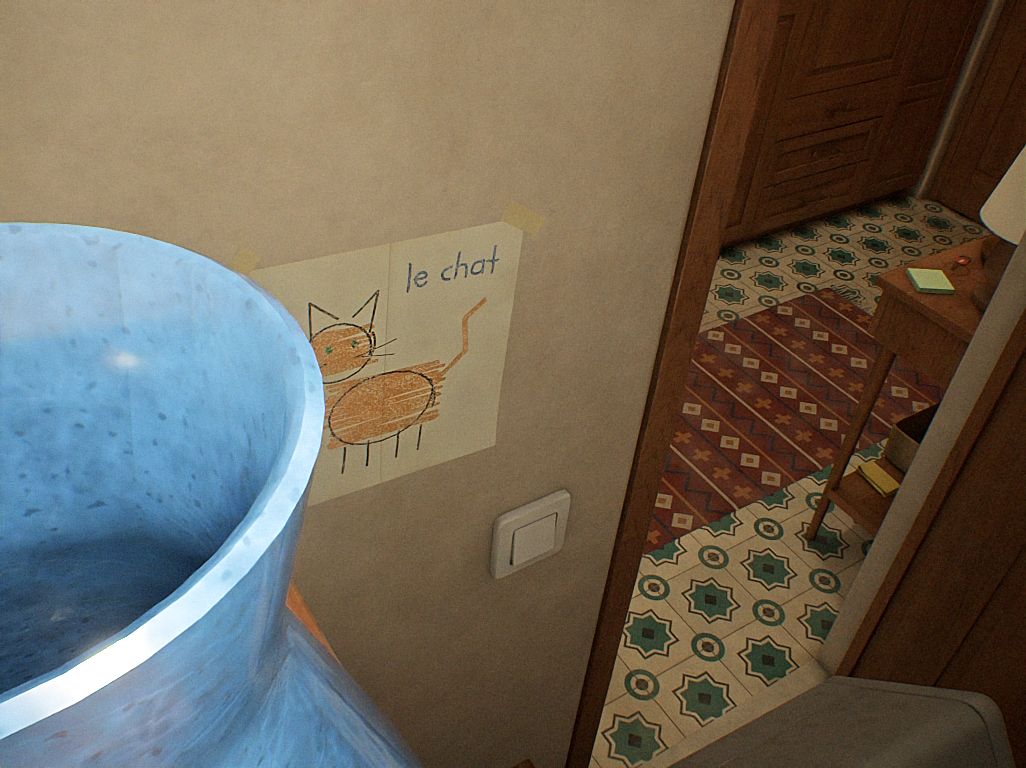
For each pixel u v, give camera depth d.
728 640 2.203
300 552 0.724
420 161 0.574
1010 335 1.523
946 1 3.386
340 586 0.777
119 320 0.128
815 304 3.355
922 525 1.726
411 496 0.760
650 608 2.258
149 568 0.163
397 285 0.620
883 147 3.716
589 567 0.997
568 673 1.124
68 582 0.164
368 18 0.501
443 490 0.778
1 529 0.142
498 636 0.975
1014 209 1.741
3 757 0.072
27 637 0.176
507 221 0.640
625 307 0.770
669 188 0.715
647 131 0.666
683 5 0.617
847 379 3.024
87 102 0.448
